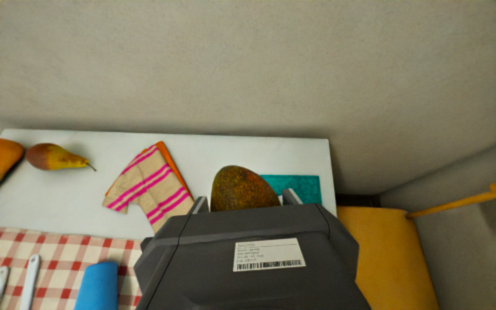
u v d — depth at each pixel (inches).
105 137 21.30
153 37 12.33
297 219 4.19
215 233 3.94
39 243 17.13
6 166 19.14
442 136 21.28
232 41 12.36
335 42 12.15
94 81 15.97
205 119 20.19
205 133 22.74
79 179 19.50
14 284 16.00
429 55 12.69
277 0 10.21
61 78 15.82
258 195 6.75
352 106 17.46
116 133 21.48
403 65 13.44
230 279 3.00
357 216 28.67
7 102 18.95
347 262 4.22
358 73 14.19
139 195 18.53
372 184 37.40
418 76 14.22
